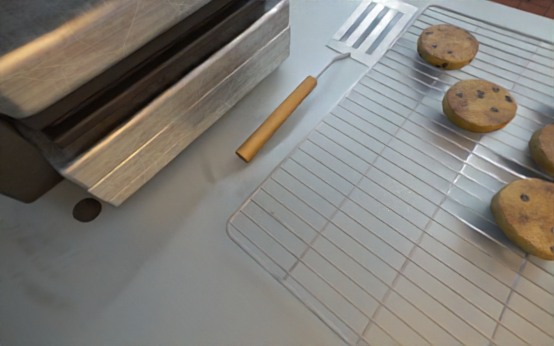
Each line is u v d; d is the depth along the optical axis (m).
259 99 0.323
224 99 0.283
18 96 0.152
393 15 0.358
